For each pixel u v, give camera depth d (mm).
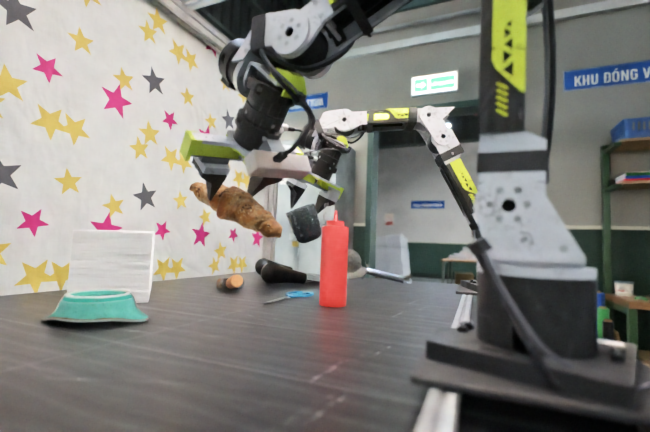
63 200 785
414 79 2970
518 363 261
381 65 3138
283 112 470
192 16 1086
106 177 876
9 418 235
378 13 439
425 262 11771
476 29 2809
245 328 500
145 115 977
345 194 2928
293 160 473
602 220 2389
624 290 2202
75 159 808
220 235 1263
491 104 319
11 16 697
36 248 738
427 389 308
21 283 714
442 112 872
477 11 2800
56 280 773
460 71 2869
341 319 584
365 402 278
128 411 250
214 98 1231
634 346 316
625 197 2382
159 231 1022
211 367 342
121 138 912
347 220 2975
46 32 753
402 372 348
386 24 3151
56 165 772
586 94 2518
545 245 290
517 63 311
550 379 243
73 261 625
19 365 329
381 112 879
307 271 2757
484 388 247
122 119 914
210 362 356
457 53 2890
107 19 876
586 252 2442
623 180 2224
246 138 479
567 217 2502
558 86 2590
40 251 745
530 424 252
